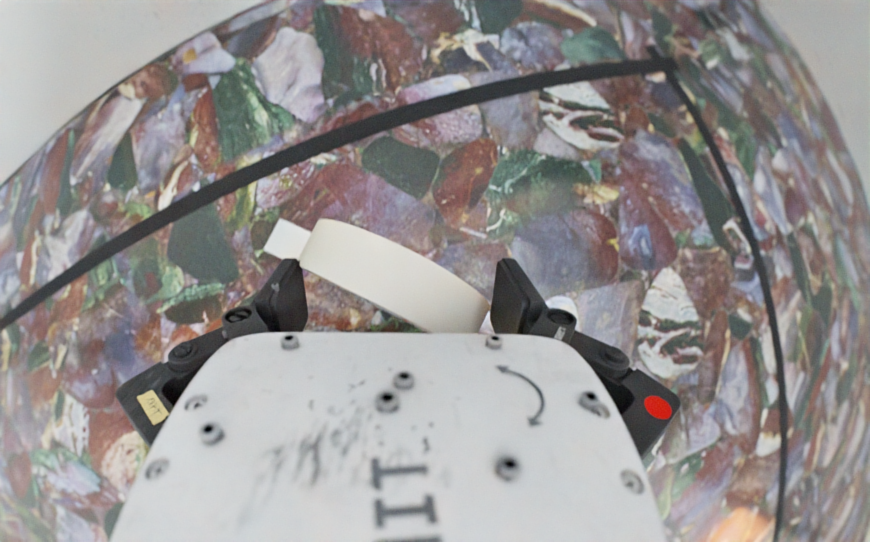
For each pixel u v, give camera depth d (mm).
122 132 258
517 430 56
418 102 220
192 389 74
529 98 209
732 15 170
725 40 175
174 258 240
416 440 56
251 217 233
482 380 69
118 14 192
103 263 251
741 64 172
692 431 178
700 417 177
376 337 89
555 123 206
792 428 152
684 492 174
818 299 151
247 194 234
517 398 64
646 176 194
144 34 226
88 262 254
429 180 217
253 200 233
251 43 244
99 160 261
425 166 218
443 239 214
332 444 56
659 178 192
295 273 145
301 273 155
